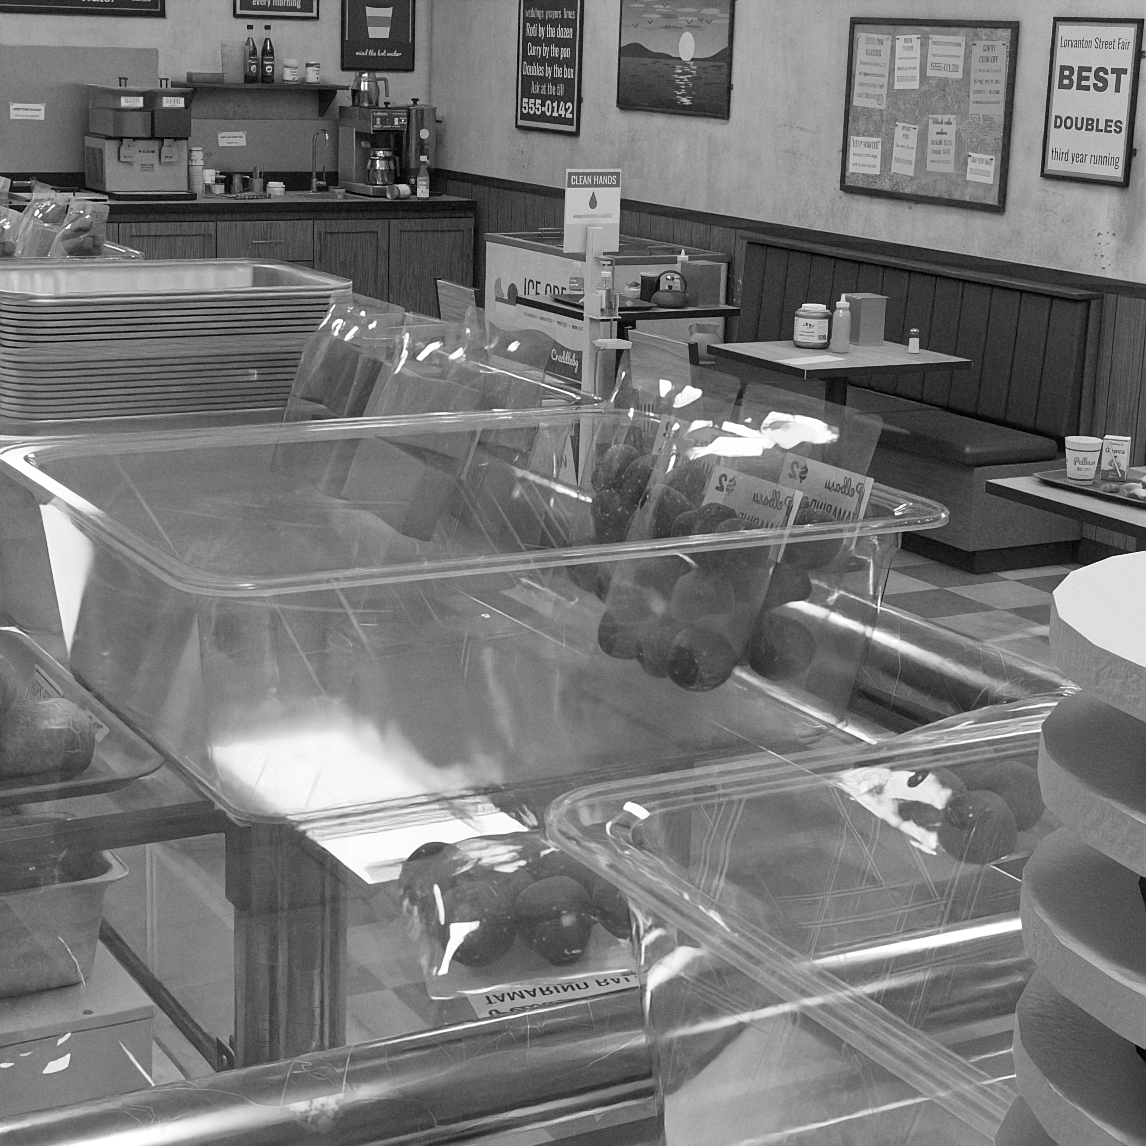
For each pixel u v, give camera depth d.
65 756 1.703
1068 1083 0.179
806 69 9.182
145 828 1.692
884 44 8.697
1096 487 5.518
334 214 11.389
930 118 8.493
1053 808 0.178
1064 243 7.933
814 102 9.154
